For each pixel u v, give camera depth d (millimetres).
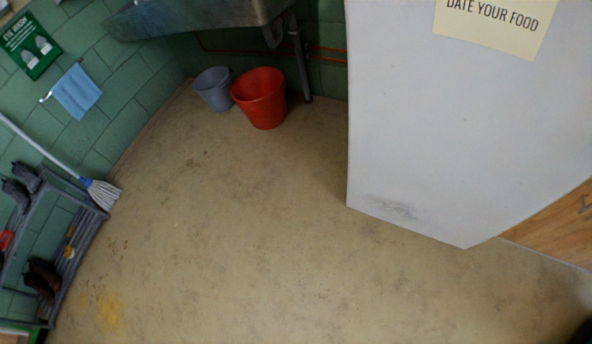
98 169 1387
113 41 1164
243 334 795
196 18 710
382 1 242
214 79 1469
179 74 1774
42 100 877
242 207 1091
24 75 733
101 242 1173
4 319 574
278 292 861
